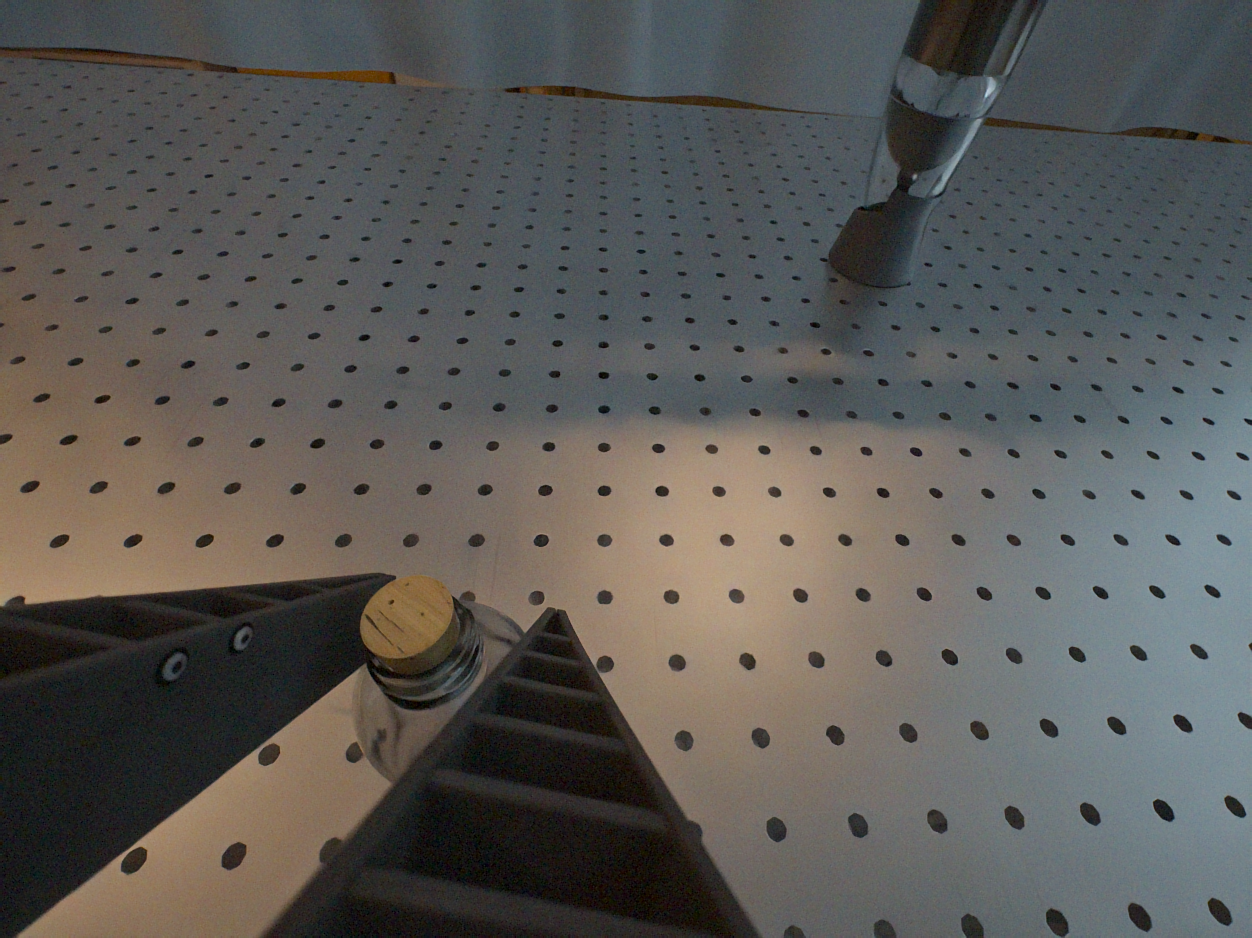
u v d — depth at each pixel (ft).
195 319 0.962
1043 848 0.549
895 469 0.861
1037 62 1.872
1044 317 1.174
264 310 0.992
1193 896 0.533
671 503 0.786
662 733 0.590
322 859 0.507
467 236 1.206
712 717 0.605
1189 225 1.532
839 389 0.973
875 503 0.814
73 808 0.177
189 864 0.491
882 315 1.132
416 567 0.692
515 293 1.083
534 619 0.661
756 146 1.660
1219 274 1.360
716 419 0.902
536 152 1.512
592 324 1.039
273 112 1.559
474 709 0.197
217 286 1.026
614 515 0.765
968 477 0.862
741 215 1.367
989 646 0.683
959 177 1.626
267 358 0.913
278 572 0.674
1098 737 0.623
